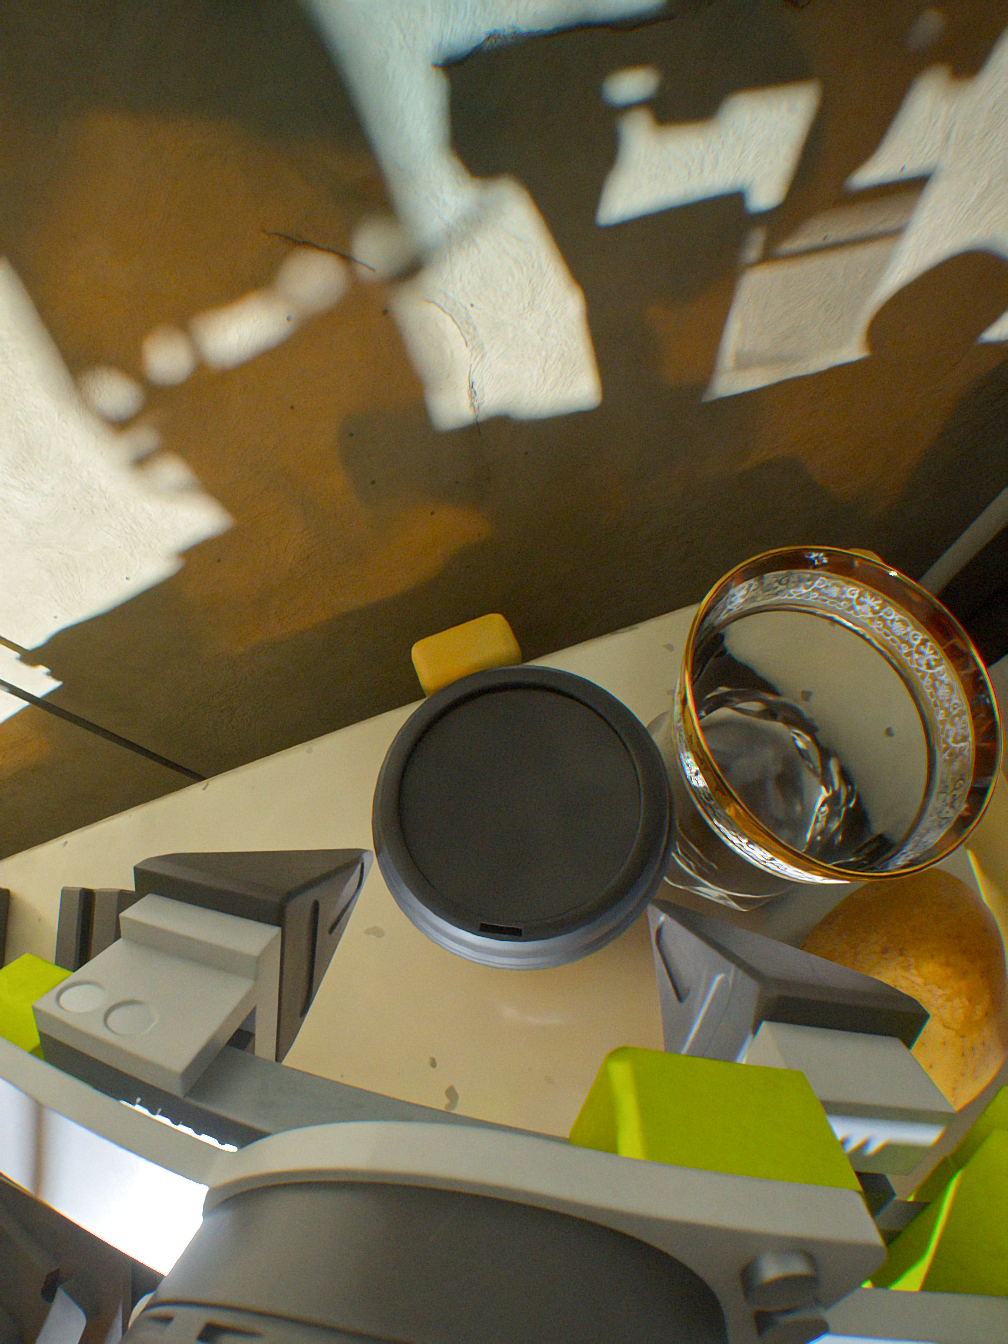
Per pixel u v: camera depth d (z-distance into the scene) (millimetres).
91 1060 60
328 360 178
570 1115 155
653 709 173
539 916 89
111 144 93
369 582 317
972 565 287
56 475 212
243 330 163
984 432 152
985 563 281
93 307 144
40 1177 61
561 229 121
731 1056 52
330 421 207
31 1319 178
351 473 237
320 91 83
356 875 117
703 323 146
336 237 130
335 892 99
